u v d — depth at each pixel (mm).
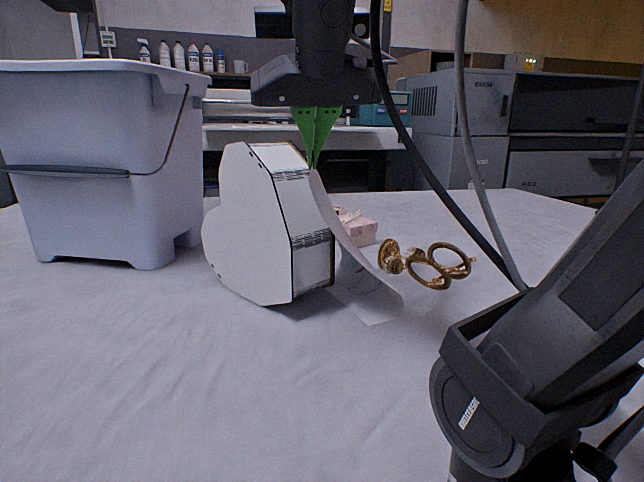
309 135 481
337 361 458
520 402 174
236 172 559
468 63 3490
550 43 4551
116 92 597
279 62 407
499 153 1691
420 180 1886
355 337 508
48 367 438
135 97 606
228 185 580
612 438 219
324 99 429
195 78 721
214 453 331
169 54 3466
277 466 320
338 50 377
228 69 3729
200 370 437
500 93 1616
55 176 650
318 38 357
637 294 145
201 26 3568
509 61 4383
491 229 255
